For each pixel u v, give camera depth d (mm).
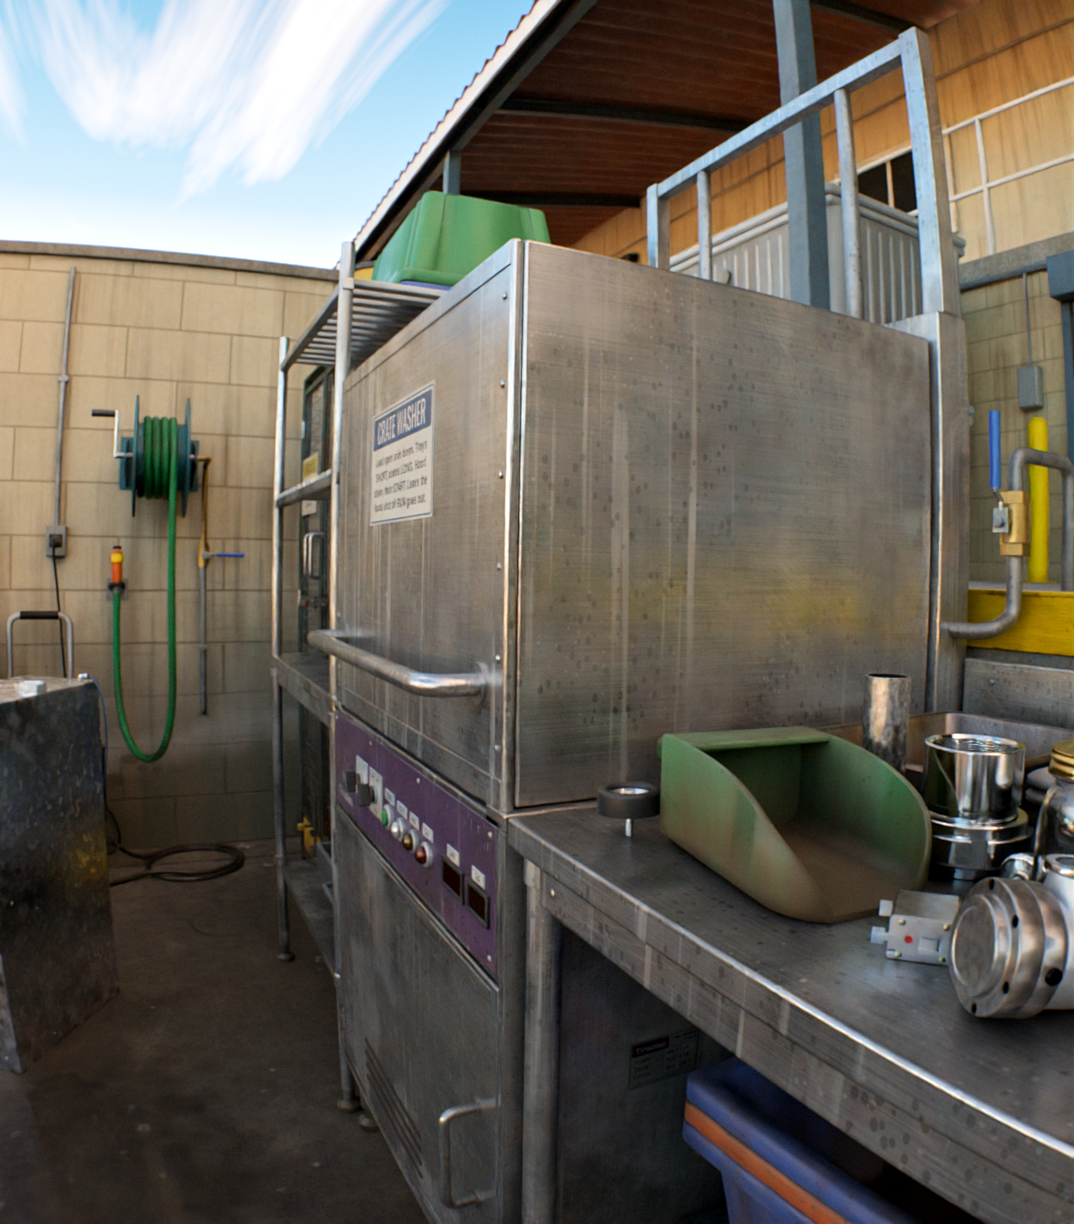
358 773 1320
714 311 930
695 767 675
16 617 2742
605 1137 891
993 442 1054
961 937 425
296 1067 1714
